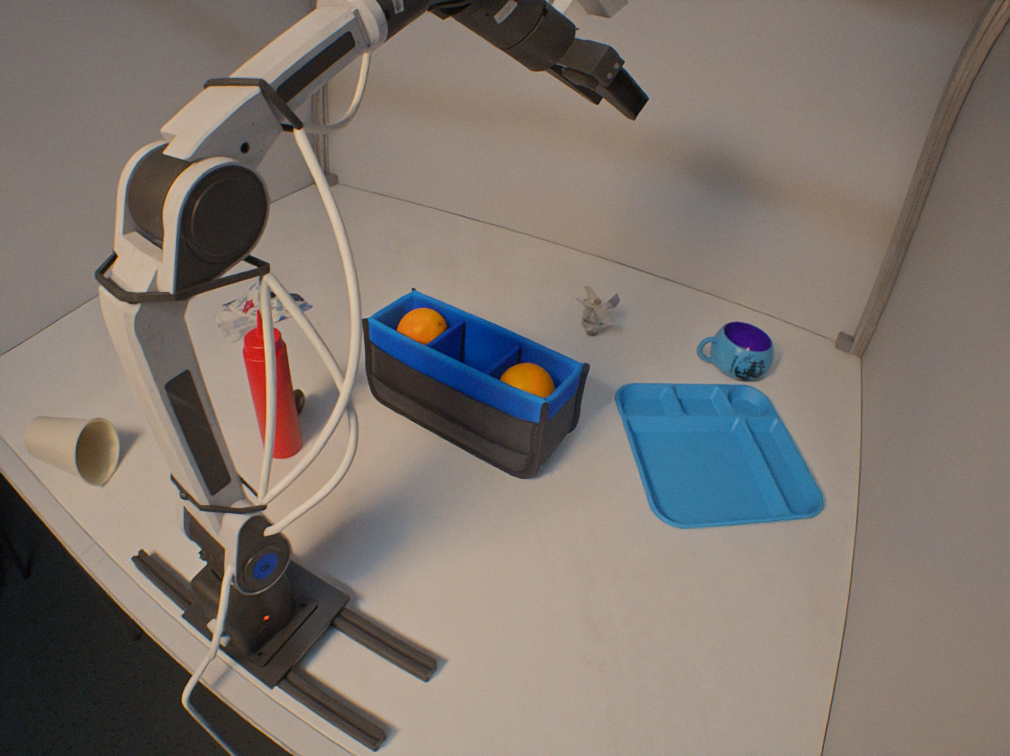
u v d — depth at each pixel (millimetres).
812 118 894
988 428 420
